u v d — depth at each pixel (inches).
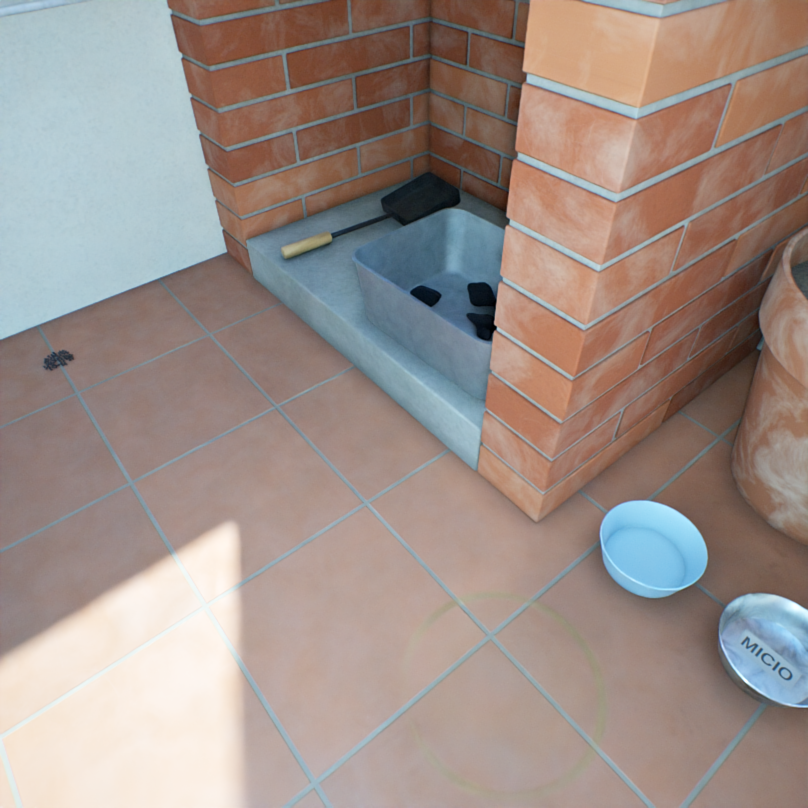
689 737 25.00
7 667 27.54
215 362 42.55
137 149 43.65
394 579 30.47
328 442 37.06
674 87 17.97
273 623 28.93
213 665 27.53
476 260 41.59
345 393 40.09
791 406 27.35
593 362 25.31
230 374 41.62
